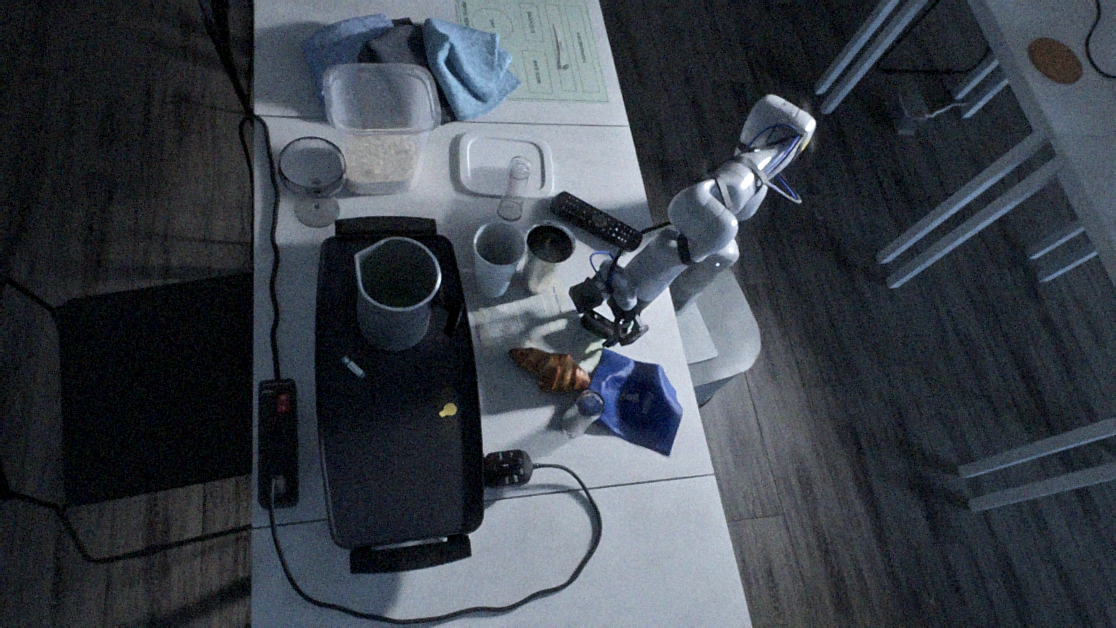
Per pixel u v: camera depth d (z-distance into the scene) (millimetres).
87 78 2146
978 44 3212
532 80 1549
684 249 1099
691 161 2550
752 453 2126
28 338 1808
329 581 1057
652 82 2668
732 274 2009
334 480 1067
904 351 2411
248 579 1694
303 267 1252
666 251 1116
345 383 1131
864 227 2604
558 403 1254
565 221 1417
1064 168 1858
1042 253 2689
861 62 2581
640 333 1229
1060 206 2886
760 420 2178
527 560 1132
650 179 2474
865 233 2593
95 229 1961
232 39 2322
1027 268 2701
